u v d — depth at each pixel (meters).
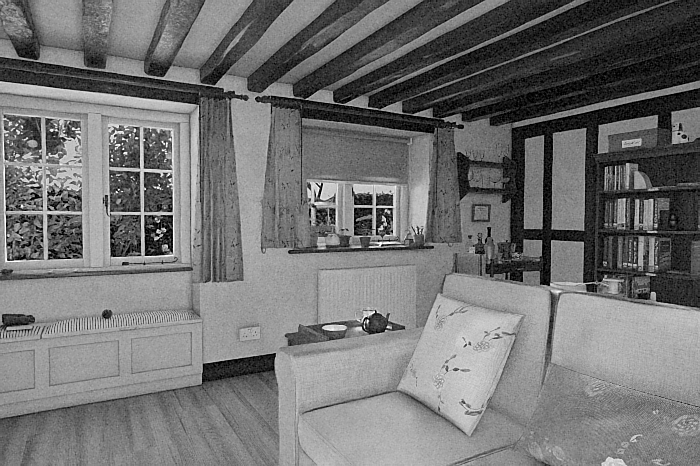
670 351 1.193
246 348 3.364
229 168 3.132
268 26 2.215
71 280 3.055
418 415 1.616
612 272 3.672
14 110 2.930
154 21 2.374
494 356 1.541
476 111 4.151
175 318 3.048
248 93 3.314
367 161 4.152
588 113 3.937
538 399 1.405
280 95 3.433
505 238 4.654
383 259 3.932
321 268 3.645
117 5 2.194
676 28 2.212
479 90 3.284
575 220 4.062
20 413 2.658
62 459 2.173
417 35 2.299
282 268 3.483
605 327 1.347
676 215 3.219
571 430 1.243
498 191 4.351
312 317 3.619
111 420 2.595
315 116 3.573
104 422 2.569
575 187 4.058
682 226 3.310
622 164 3.674
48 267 3.045
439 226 4.109
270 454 2.226
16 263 2.959
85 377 2.804
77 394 2.796
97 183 3.130
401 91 3.404
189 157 3.419
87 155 3.135
